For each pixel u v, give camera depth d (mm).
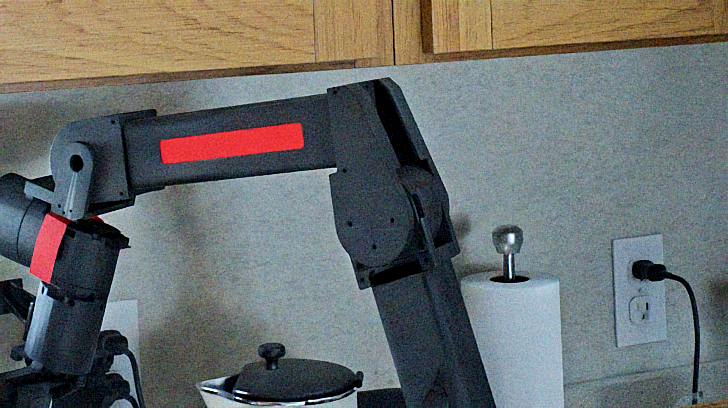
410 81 1650
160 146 1163
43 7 1159
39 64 1158
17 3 1152
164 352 1547
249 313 1580
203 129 1143
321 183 1611
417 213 1067
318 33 1240
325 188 1613
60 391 1228
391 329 1071
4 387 1158
